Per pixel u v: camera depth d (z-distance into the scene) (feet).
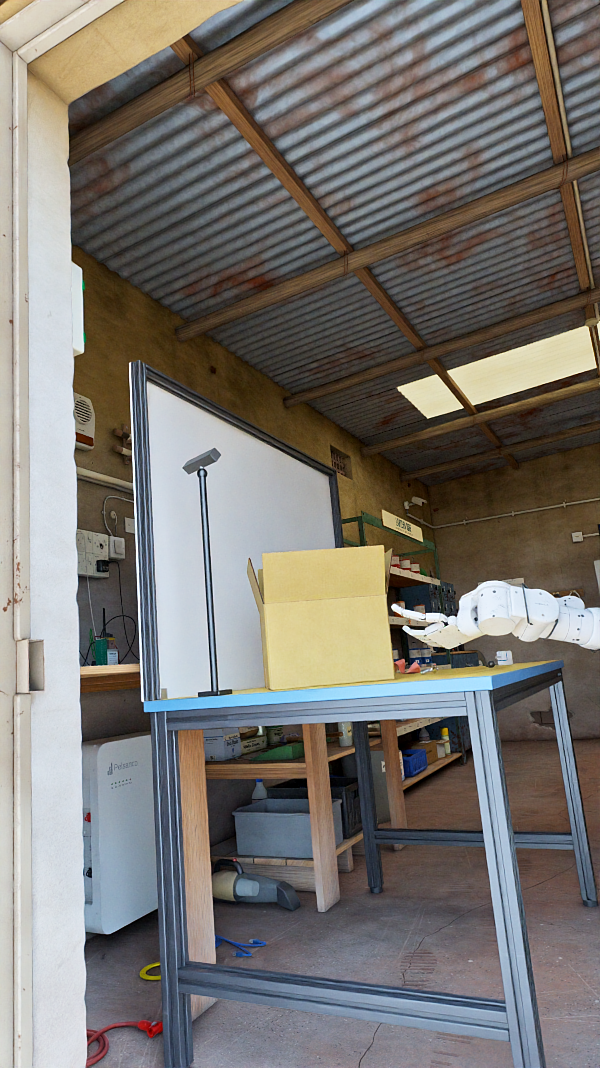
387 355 14.151
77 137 7.370
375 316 12.508
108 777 7.545
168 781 5.226
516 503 22.906
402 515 21.178
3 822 3.283
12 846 3.305
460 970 6.179
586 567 21.624
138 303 10.661
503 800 4.131
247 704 4.973
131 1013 5.912
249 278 10.838
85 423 8.861
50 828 3.564
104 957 7.195
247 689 6.615
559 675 7.885
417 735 18.742
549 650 21.784
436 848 10.250
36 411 3.965
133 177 8.493
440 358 14.642
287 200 9.296
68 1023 3.463
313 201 9.144
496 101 8.127
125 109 7.099
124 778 7.760
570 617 4.790
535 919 7.202
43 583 3.795
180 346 11.538
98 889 7.190
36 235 4.209
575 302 12.218
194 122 7.832
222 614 6.632
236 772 9.058
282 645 5.335
